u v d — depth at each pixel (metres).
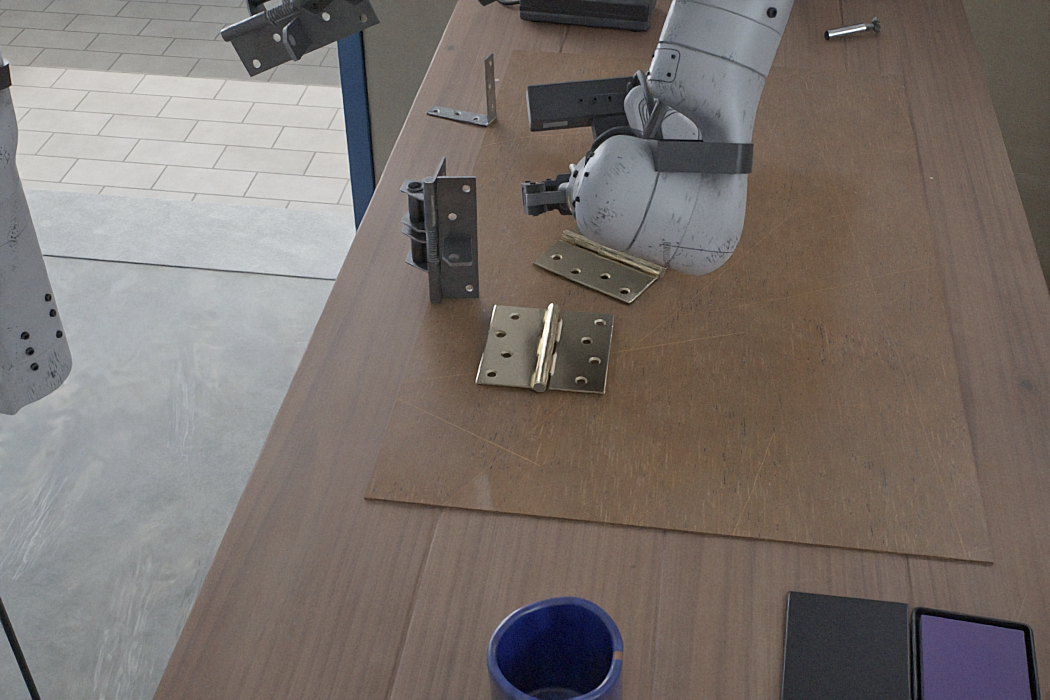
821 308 1.089
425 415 0.982
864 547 0.878
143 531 2.110
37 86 3.327
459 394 1.002
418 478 0.929
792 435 0.966
